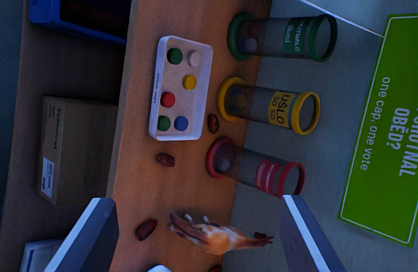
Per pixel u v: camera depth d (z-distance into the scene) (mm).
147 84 630
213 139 791
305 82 773
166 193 723
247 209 874
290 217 134
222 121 800
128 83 605
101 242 126
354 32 706
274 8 834
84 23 1100
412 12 640
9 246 1105
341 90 719
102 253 127
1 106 1200
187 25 667
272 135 828
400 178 639
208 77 697
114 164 630
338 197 718
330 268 103
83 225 125
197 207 803
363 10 696
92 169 1061
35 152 1092
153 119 633
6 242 1096
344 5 721
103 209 135
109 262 136
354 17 707
